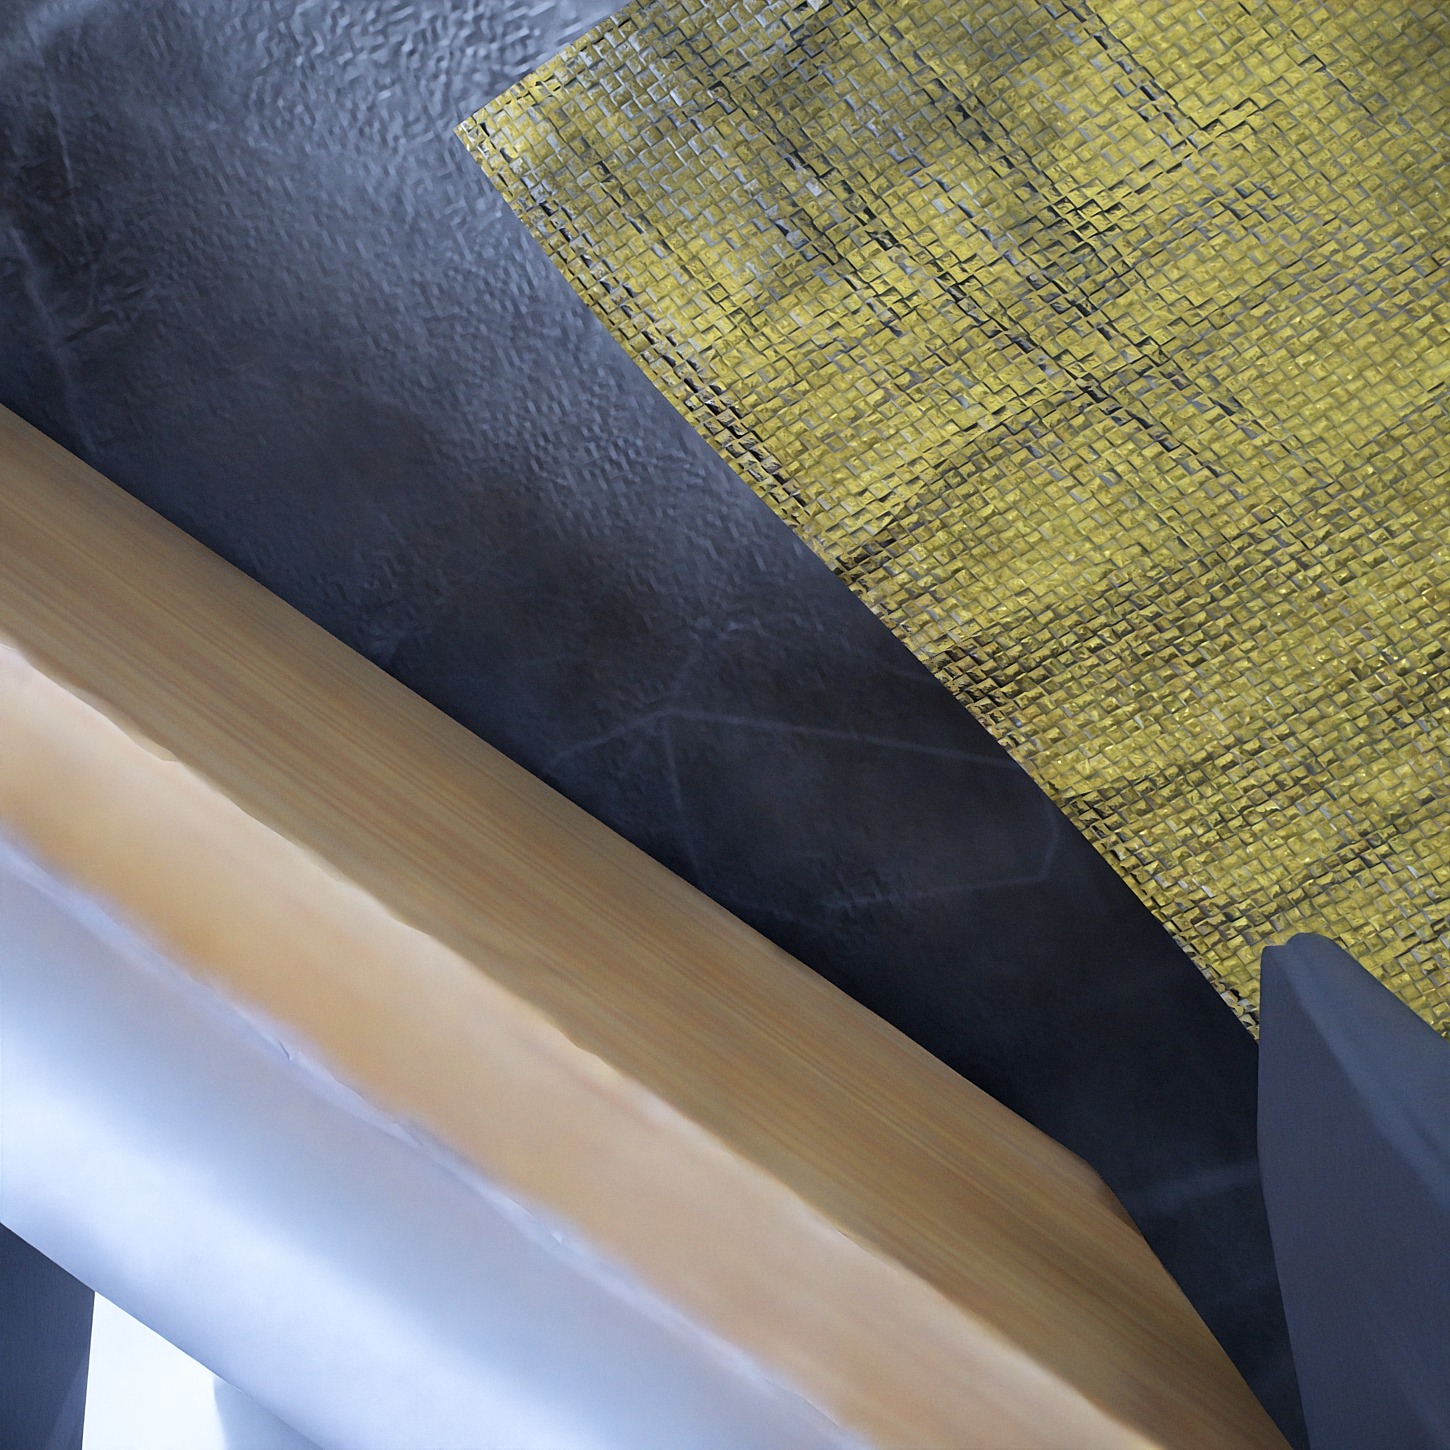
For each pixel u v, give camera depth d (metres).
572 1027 0.079
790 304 0.106
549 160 0.107
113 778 0.080
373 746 0.098
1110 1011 0.116
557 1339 0.074
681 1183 0.079
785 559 0.112
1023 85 0.100
